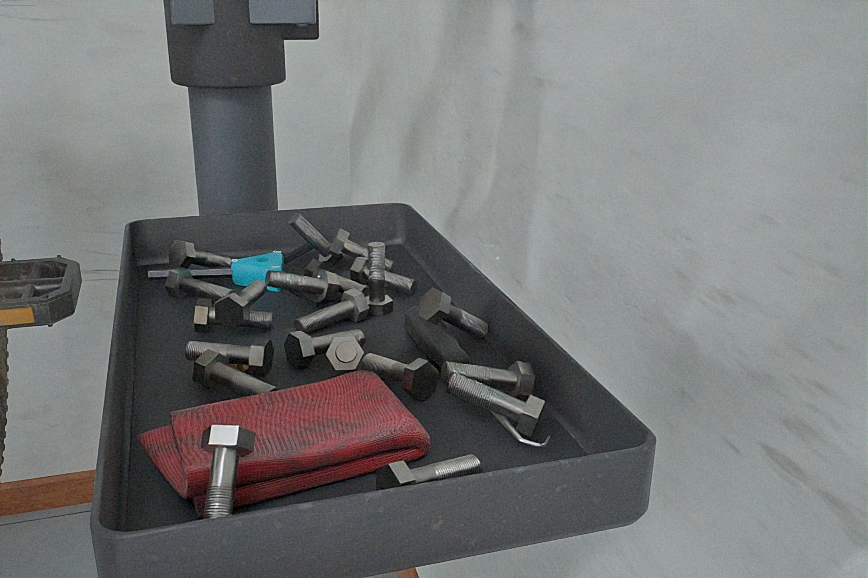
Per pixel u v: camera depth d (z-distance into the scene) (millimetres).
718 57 504
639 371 629
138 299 519
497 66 841
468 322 458
